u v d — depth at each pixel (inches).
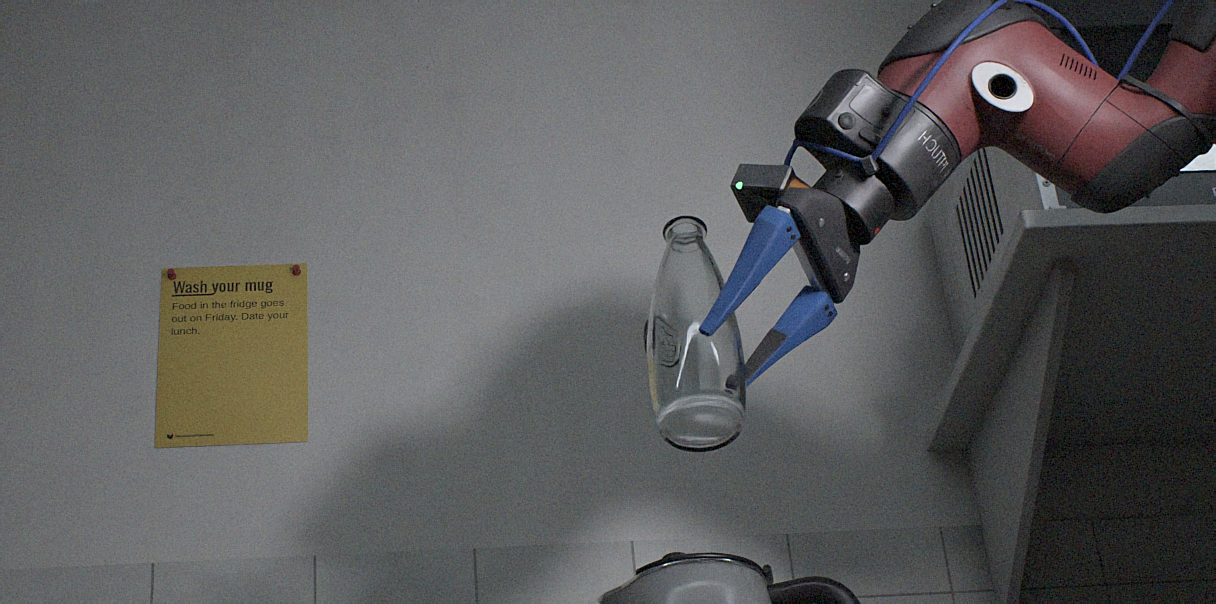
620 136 84.88
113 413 76.64
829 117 53.35
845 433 77.98
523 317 79.92
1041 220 64.02
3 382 77.08
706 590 61.61
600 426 77.53
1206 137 53.37
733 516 75.83
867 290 81.50
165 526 74.31
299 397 77.39
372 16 87.53
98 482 75.09
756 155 84.75
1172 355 71.97
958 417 74.94
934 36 54.27
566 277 81.02
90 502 74.64
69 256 80.22
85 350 78.01
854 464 77.28
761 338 80.03
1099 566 75.29
